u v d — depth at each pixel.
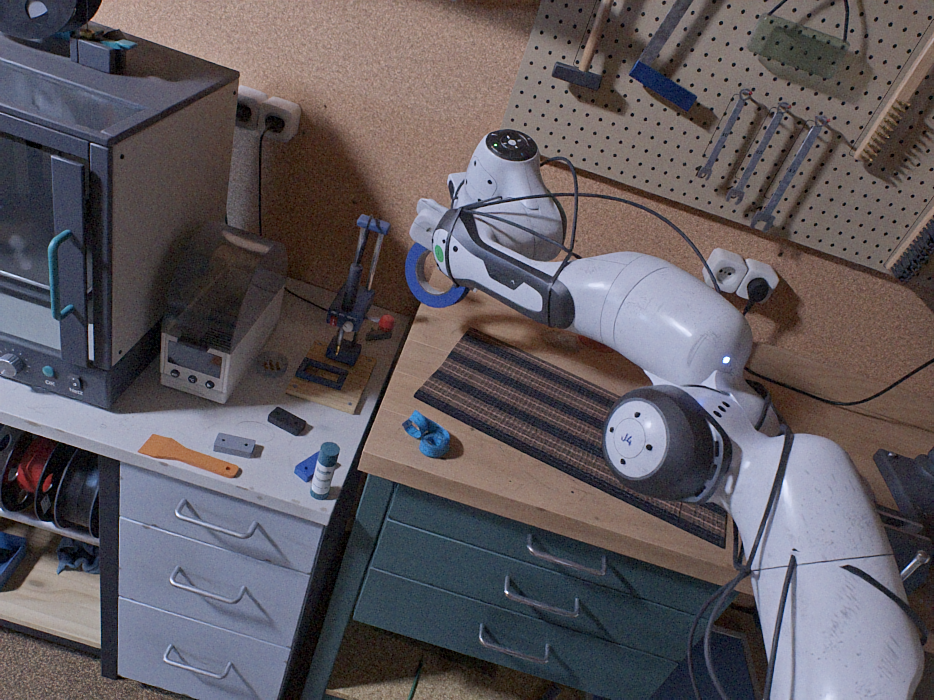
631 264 0.735
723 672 1.724
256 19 1.291
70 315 0.992
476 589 1.161
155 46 1.158
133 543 1.208
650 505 1.076
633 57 1.212
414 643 1.571
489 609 1.185
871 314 1.435
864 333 1.460
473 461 1.045
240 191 1.485
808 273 1.407
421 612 1.215
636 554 1.033
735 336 0.657
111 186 0.892
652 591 1.103
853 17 1.134
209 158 1.170
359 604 1.228
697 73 1.212
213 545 1.183
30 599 1.475
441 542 1.111
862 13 1.129
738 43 1.178
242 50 1.325
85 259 0.940
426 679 1.511
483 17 1.235
